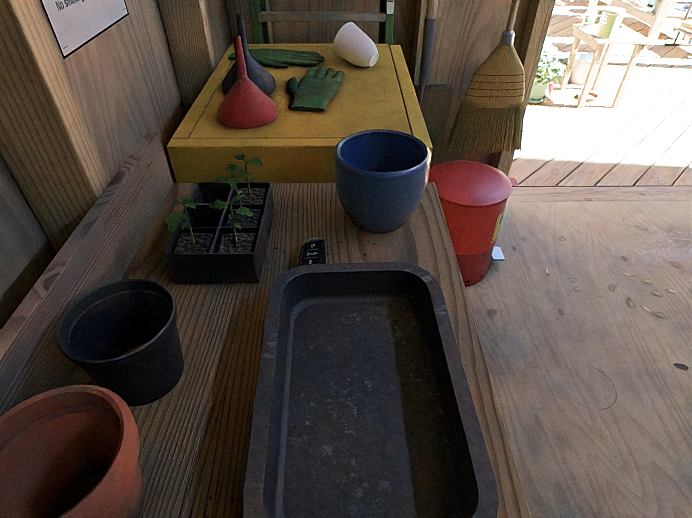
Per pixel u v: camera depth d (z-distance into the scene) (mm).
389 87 950
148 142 651
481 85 1587
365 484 374
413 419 418
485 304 1702
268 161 769
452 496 367
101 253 517
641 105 3132
